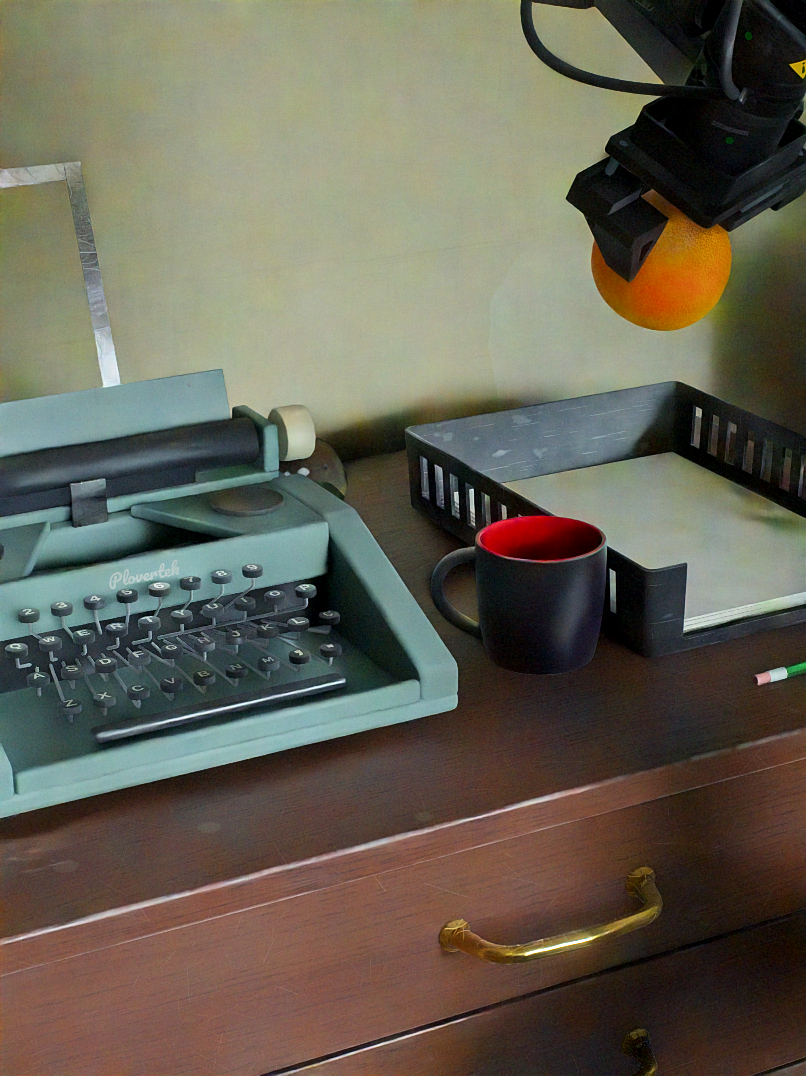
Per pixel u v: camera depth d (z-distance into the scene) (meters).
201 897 1.185
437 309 1.860
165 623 1.401
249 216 1.753
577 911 1.330
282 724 1.307
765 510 1.675
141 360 1.748
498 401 1.917
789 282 2.025
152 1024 1.211
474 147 1.828
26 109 1.642
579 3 1.156
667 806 1.337
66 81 1.649
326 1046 1.272
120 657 1.372
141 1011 1.205
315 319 1.809
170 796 1.282
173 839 1.234
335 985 1.262
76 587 1.355
